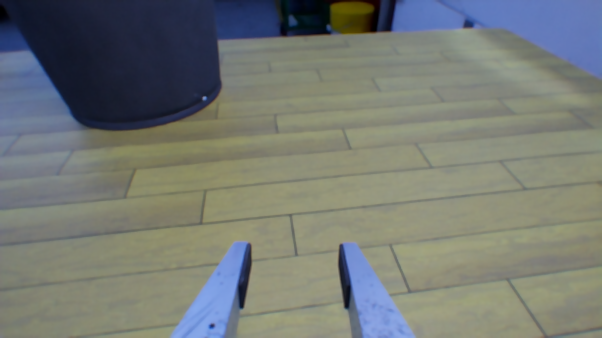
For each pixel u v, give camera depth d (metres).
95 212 0.360
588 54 0.800
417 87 0.587
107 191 0.385
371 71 0.639
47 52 0.407
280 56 0.698
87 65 0.410
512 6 1.024
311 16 2.865
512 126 0.489
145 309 0.276
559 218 0.352
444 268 0.306
